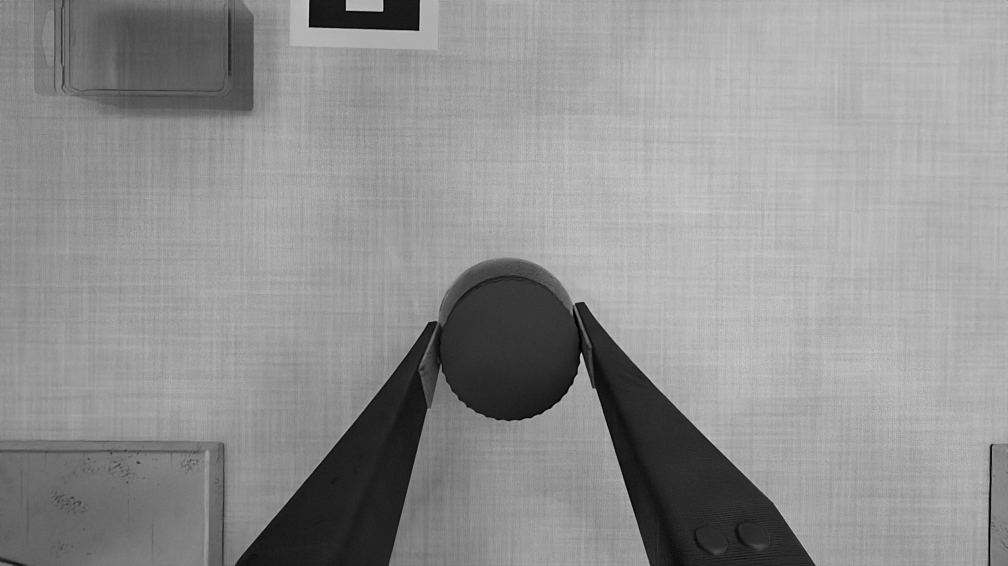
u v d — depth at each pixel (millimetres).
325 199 286
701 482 76
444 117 287
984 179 293
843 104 291
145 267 284
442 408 287
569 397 289
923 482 293
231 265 285
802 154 291
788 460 291
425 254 287
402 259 287
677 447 85
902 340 292
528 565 289
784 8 290
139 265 284
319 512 82
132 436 284
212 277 285
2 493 266
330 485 88
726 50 289
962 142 292
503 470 288
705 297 290
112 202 283
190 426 285
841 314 292
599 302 289
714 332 290
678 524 69
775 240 291
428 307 287
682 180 289
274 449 286
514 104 287
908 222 292
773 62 290
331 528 78
